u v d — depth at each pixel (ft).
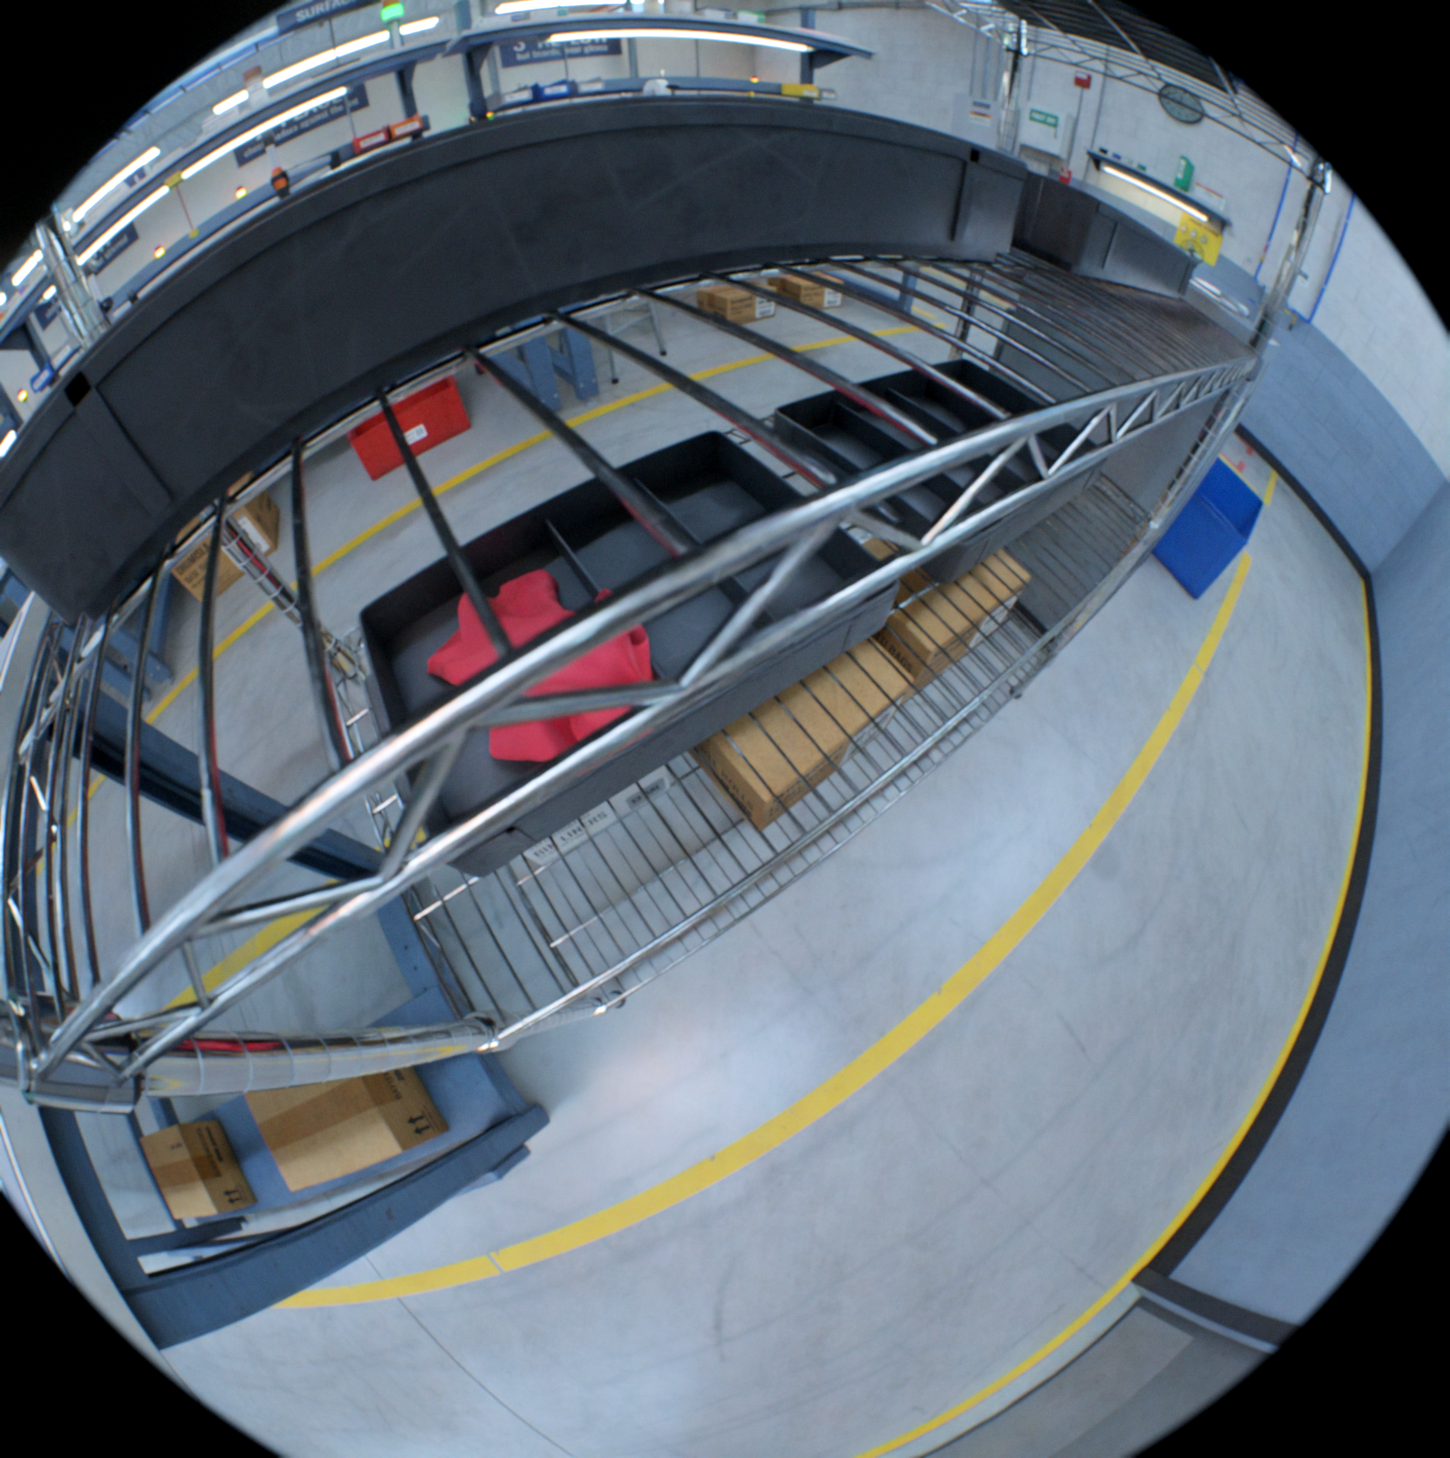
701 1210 2.158
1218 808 2.997
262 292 0.185
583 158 0.237
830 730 2.199
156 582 0.263
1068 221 0.500
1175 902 2.731
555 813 1.193
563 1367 1.483
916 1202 2.087
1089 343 0.386
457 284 0.288
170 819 3.203
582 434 4.976
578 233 0.302
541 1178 2.236
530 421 5.188
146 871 2.962
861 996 2.706
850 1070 2.516
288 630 4.044
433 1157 2.241
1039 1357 1.158
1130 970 2.576
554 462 4.772
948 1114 2.336
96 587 0.226
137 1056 0.178
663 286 0.417
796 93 3.361
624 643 1.374
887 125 0.270
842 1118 2.390
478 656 1.317
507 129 0.182
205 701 0.201
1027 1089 2.338
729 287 5.963
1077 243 0.531
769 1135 2.367
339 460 5.334
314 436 0.333
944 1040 2.548
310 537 4.641
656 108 0.210
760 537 0.225
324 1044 0.528
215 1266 0.268
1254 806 2.961
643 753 1.223
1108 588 2.307
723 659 0.308
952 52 3.582
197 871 3.003
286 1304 1.277
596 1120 2.422
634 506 0.236
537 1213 2.119
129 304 1.467
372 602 1.403
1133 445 2.057
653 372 0.309
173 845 3.093
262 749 3.492
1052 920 2.798
